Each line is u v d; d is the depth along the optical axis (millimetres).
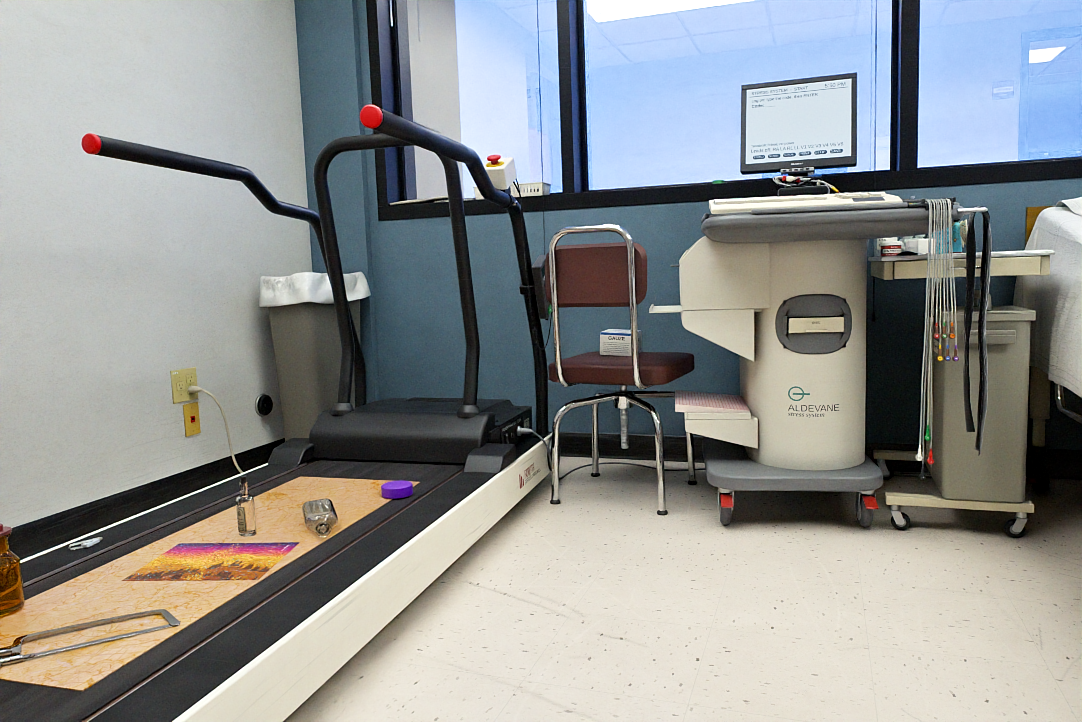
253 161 3128
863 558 2020
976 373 2094
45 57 2289
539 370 2808
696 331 2312
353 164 3363
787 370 2253
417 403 2794
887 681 1429
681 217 2982
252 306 3124
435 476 2309
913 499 2185
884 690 1399
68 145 2359
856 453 2286
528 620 1730
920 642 1569
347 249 3419
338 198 3405
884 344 2803
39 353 2274
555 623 1711
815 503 2492
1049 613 1675
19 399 2217
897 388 2806
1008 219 2635
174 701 1108
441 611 1792
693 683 1445
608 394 2618
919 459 2000
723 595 1824
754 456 2387
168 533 1869
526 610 1781
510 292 3240
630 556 2091
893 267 2180
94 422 2446
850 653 1535
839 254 2192
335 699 1434
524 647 1606
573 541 2222
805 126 2473
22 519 2227
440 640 1650
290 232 3347
